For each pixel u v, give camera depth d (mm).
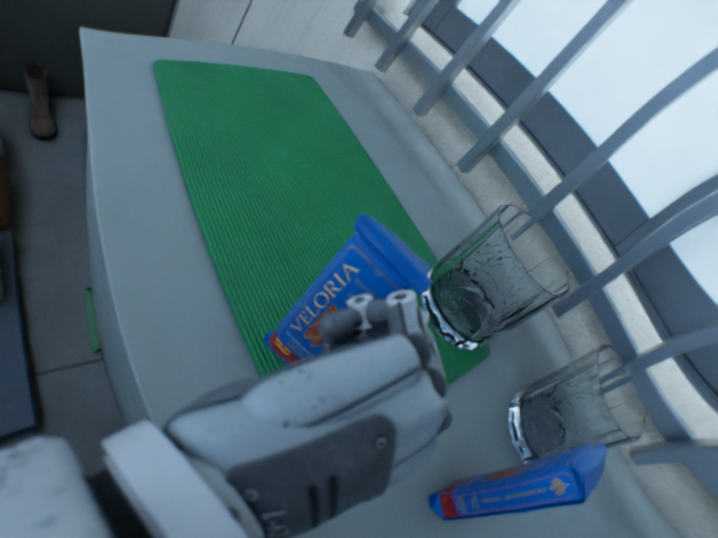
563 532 252
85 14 1189
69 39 1231
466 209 464
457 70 429
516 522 237
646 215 352
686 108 310
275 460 67
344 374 79
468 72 485
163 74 314
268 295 245
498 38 458
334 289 166
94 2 1172
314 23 692
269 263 260
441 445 249
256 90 373
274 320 237
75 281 1065
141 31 1365
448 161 530
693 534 336
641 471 359
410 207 398
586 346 411
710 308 336
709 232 334
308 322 187
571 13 372
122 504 51
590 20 291
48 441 59
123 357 291
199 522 51
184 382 189
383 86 564
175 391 184
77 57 1303
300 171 332
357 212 340
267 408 72
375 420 79
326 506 75
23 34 1156
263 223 277
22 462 51
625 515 305
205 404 73
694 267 349
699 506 327
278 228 282
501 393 311
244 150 311
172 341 198
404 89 563
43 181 1163
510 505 169
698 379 344
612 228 388
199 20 1144
